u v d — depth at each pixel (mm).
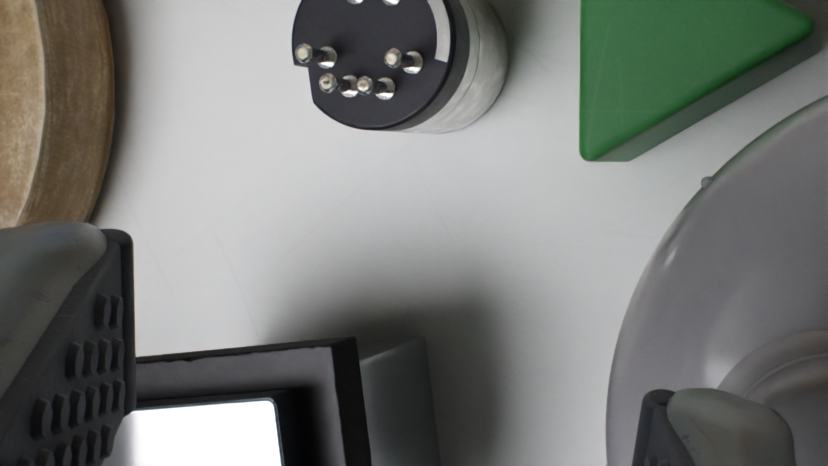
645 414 119
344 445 199
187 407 196
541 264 250
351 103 222
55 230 109
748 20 198
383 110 220
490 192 253
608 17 205
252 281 271
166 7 274
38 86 254
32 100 255
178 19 273
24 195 257
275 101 267
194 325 276
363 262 263
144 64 276
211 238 274
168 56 274
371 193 261
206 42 271
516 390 254
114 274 110
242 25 268
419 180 257
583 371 249
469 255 255
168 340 279
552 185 249
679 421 115
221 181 272
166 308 278
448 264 257
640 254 244
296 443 197
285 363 201
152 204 278
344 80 217
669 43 202
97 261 107
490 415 256
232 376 204
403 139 258
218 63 270
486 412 256
